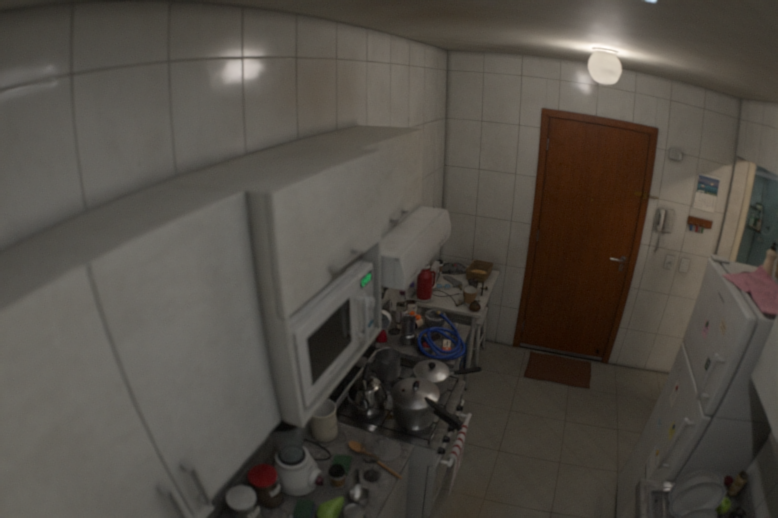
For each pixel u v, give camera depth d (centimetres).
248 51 117.6
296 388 105.6
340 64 170.8
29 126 59.1
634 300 331.2
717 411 130.9
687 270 301.2
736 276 141.7
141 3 75.5
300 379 109.8
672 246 300.2
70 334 50.4
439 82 303.8
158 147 95.7
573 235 332.9
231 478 145.4
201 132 109.1
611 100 277.6
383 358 228.6
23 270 49.9
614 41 144.9
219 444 88.4
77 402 51.8
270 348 102.6
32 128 59.9
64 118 67.1
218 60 107.1
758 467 117.8
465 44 252.3
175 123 99.1
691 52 119.1
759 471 115.7
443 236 187.2
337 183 108.2
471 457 273.4
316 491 152.2
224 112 115.7
